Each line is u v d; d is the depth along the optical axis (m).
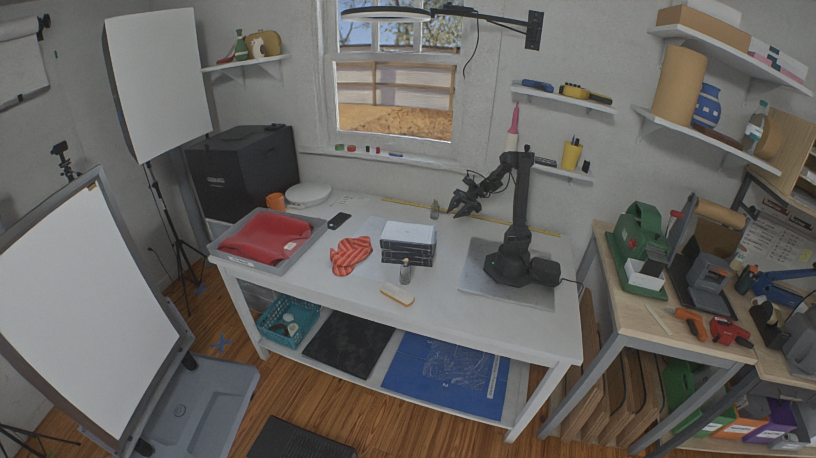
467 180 1.234
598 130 1.110
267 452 1.035
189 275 2.266
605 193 1.257
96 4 0.911
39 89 0.813
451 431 1.444
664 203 1.165
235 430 1.311
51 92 0.913
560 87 0.970
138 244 1.826
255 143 1.327
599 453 1.304
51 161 1.058
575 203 1.341
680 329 0.808
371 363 1.535
